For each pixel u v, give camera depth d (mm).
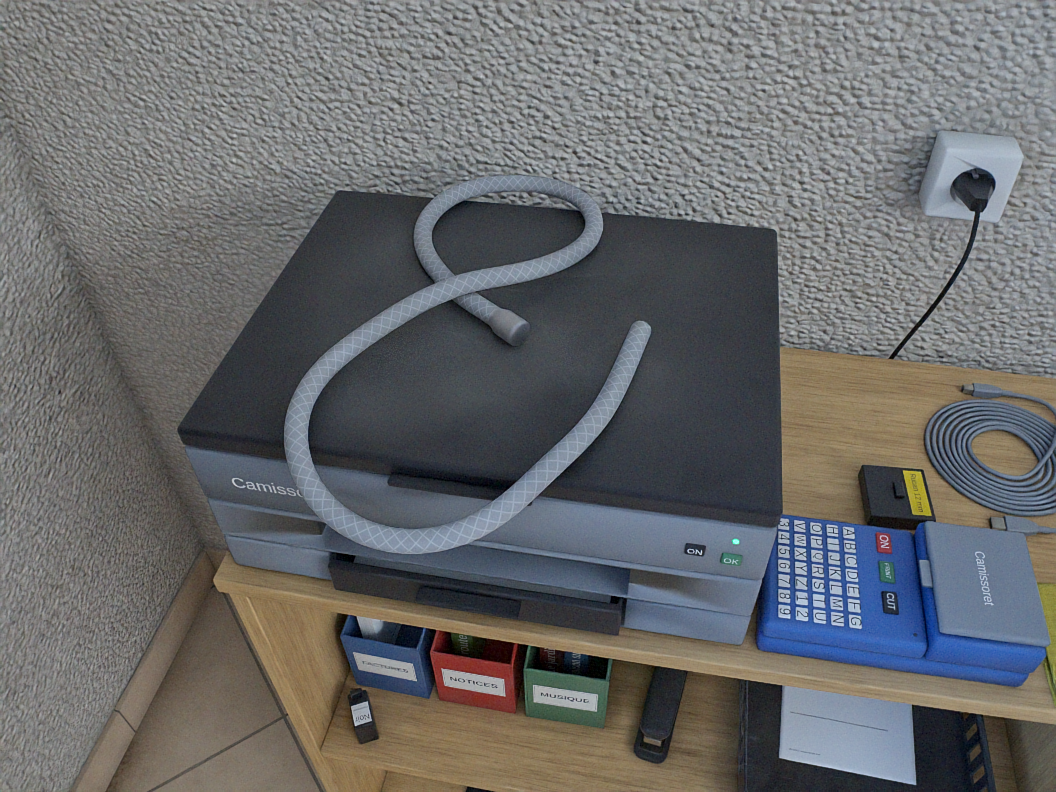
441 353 650
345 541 672
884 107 763
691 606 627
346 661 1005
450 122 858
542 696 931
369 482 597
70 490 1149
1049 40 694
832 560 664
